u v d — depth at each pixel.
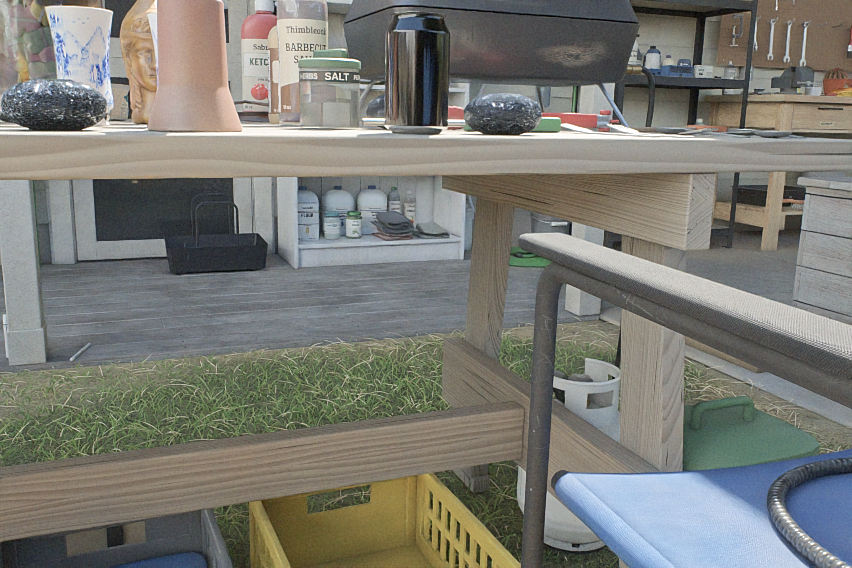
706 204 0.885
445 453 1.225
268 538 1.092
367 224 4.042
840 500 0.687
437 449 1.218
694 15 4.721
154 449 1.081
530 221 4.668
